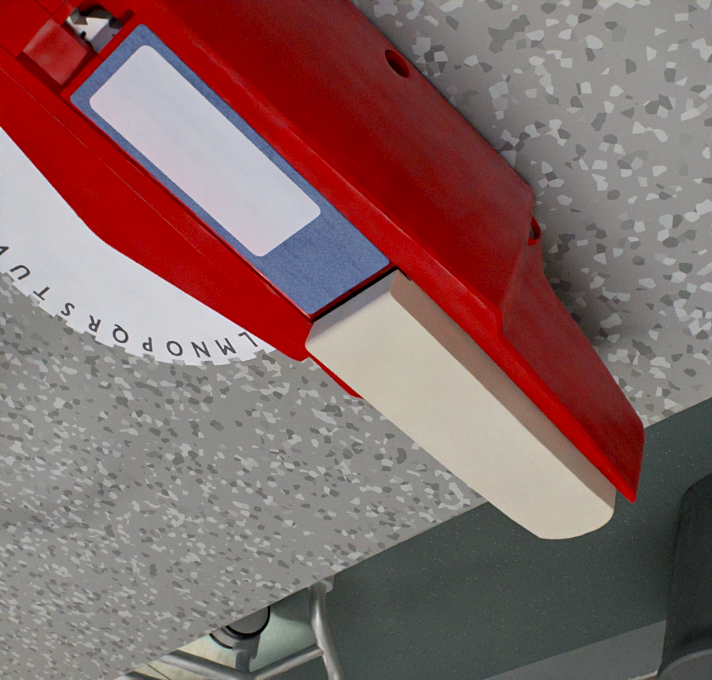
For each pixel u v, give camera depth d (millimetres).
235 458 290
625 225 211
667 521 1602
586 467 202
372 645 2030
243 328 209
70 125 181
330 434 274
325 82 176
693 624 1338
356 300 188
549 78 194
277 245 187
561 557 1720
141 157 182
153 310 217
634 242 213
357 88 180
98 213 199
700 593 1365
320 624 1705
